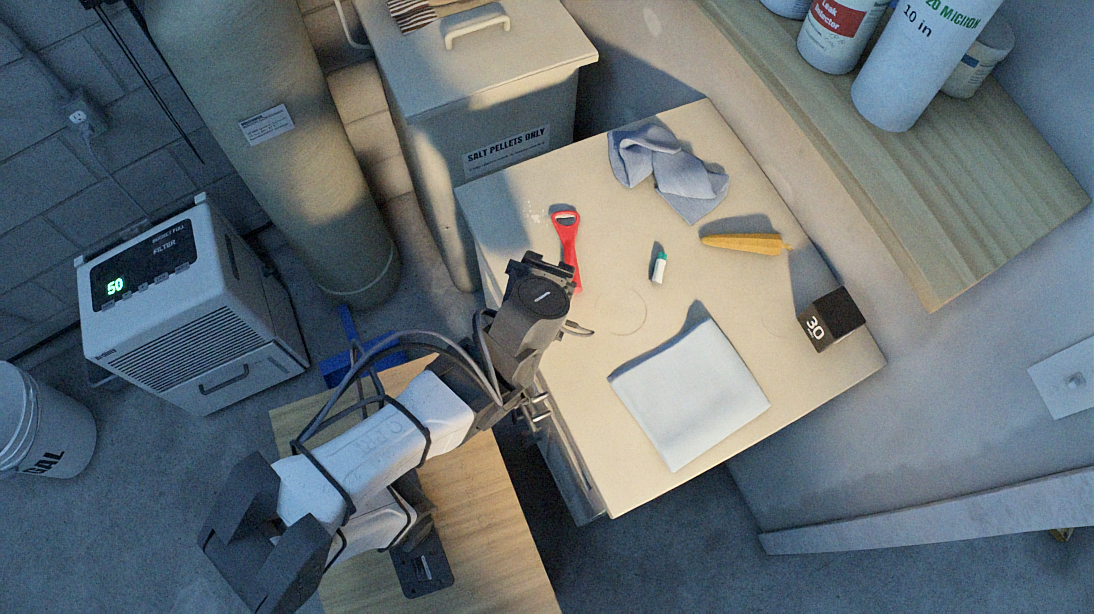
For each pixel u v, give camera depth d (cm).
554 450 131.8
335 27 128.1
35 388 136.3
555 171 94.4
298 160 114.7
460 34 109.0
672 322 85.2
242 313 127.8
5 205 114.6
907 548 156.2
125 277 117.3
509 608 76.1
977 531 71.9
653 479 76.8
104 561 147.2
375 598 75.8
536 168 94.5
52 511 151.4
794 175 88.7
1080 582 150.0
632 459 77.8
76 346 173.0
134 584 145.5
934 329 71.9
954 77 45.0
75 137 112.3
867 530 101.9
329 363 167.6
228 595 147.0
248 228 173.7
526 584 77.4
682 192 90.6
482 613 75.7
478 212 91.2
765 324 85.4
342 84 144.5
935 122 45.5
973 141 45.0
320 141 116.3
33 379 138.1
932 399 76.7
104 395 167.1
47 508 151.6
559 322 58.3
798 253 90.1
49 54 93.1
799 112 45.6
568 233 88.7
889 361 83.6
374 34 112.8
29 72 93.5
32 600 140.7
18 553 145.6
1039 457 59.5
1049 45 41.7
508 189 92.9
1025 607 147.6
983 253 40.7
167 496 156.5
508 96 114.0
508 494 82.0
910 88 40.0
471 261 166.1
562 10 116.1
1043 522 59.1
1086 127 41.6
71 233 134.5
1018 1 42.6
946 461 77.4
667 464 77.4
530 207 91.7
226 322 127.6
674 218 91.7
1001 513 66.2
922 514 84.0
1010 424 63.1
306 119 108.8
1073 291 48.9
